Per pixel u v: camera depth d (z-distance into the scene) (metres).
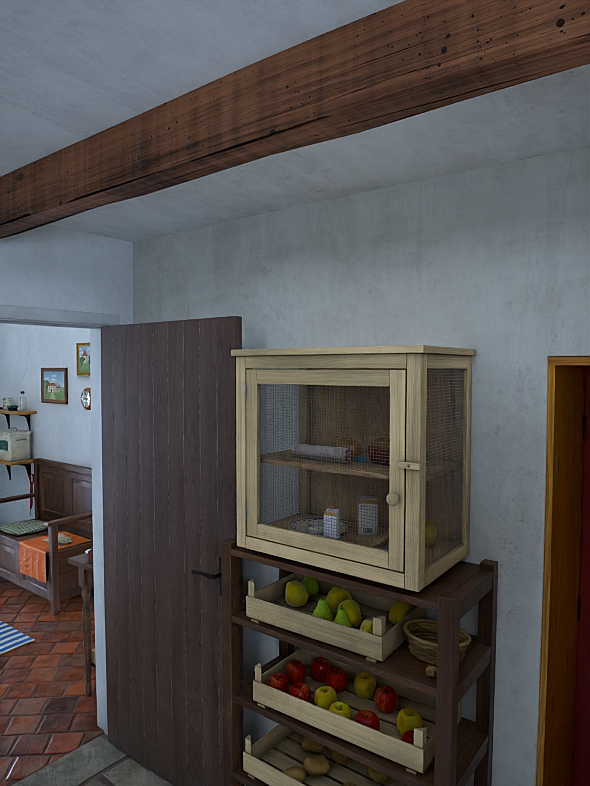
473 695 1.752
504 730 1.694
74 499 4.634
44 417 4.957
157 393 2.351
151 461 2.387
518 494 1.657
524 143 1.510
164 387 2.323
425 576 1.480
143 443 2.417
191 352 2.220
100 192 1.455
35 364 5.029
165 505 2.340
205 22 0.980
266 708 1.819
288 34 1.018
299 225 2.117
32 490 5.066
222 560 1.900
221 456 2.134
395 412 1.474
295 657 2.033
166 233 2.547
